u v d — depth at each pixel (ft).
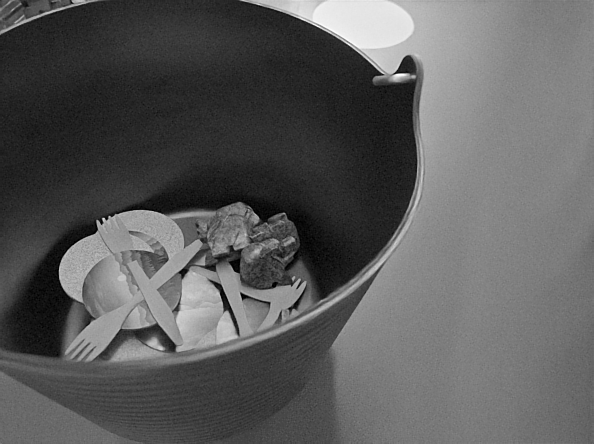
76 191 1.613
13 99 1.355
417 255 1.827
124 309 1.481
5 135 1.360
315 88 1.452
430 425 1.456
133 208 1.798
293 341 0.881
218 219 1.674
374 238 1.252
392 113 1.231
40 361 0.746
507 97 2.425
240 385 0.969
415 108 1.125
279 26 1.418
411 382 1.533
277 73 1.499
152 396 0.894
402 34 2.736
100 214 1.720
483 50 2.668
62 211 1.594
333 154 1.495
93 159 1.610
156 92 1.580
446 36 2.740
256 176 1.759
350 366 1.558
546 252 1.857
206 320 1.569
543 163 2.149
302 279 1.729
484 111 2.352
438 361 1.578
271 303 1.594
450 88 2.452
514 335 1.643
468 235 1.893
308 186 1.642
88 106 1.515
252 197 1.823
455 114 2.331
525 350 1.611
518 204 1.999
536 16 2.906
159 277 1.576
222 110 1.631
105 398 0.893
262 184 1.769
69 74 1.437
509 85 2.485
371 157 1.330
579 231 1.924
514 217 1.956
